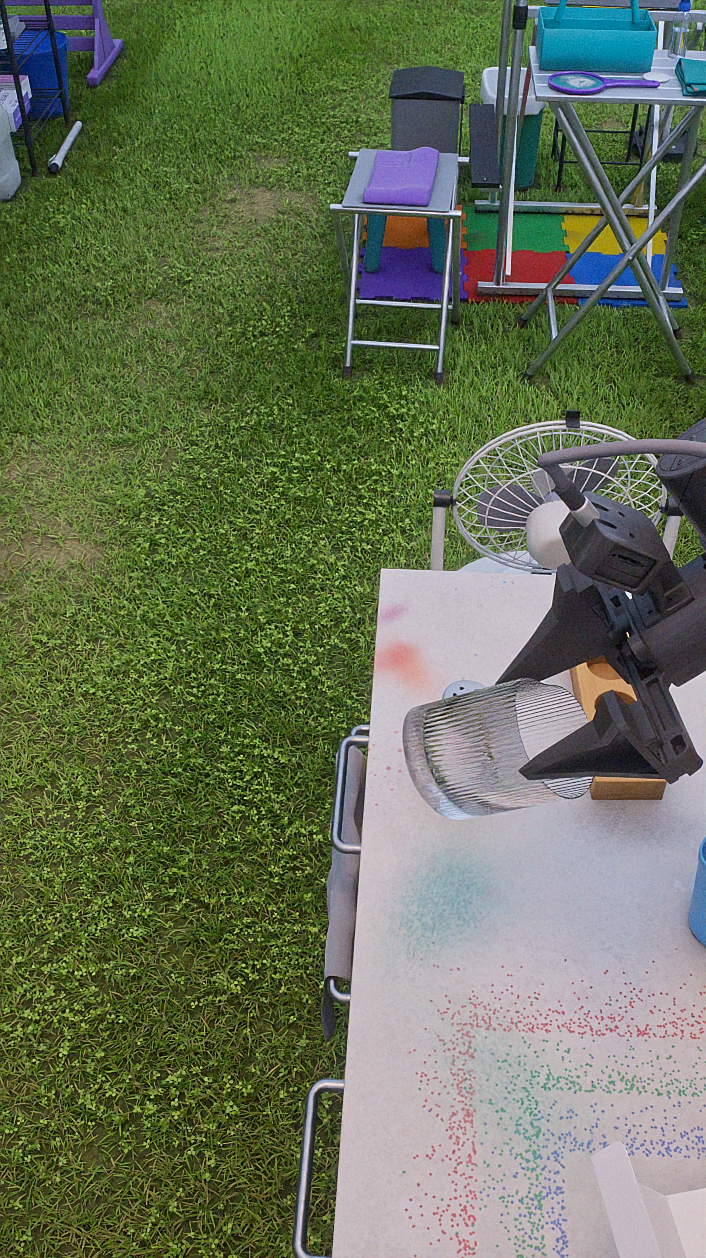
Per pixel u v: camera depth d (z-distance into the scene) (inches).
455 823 36.58
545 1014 31.85
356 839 44.51
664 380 108.77
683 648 24.09
